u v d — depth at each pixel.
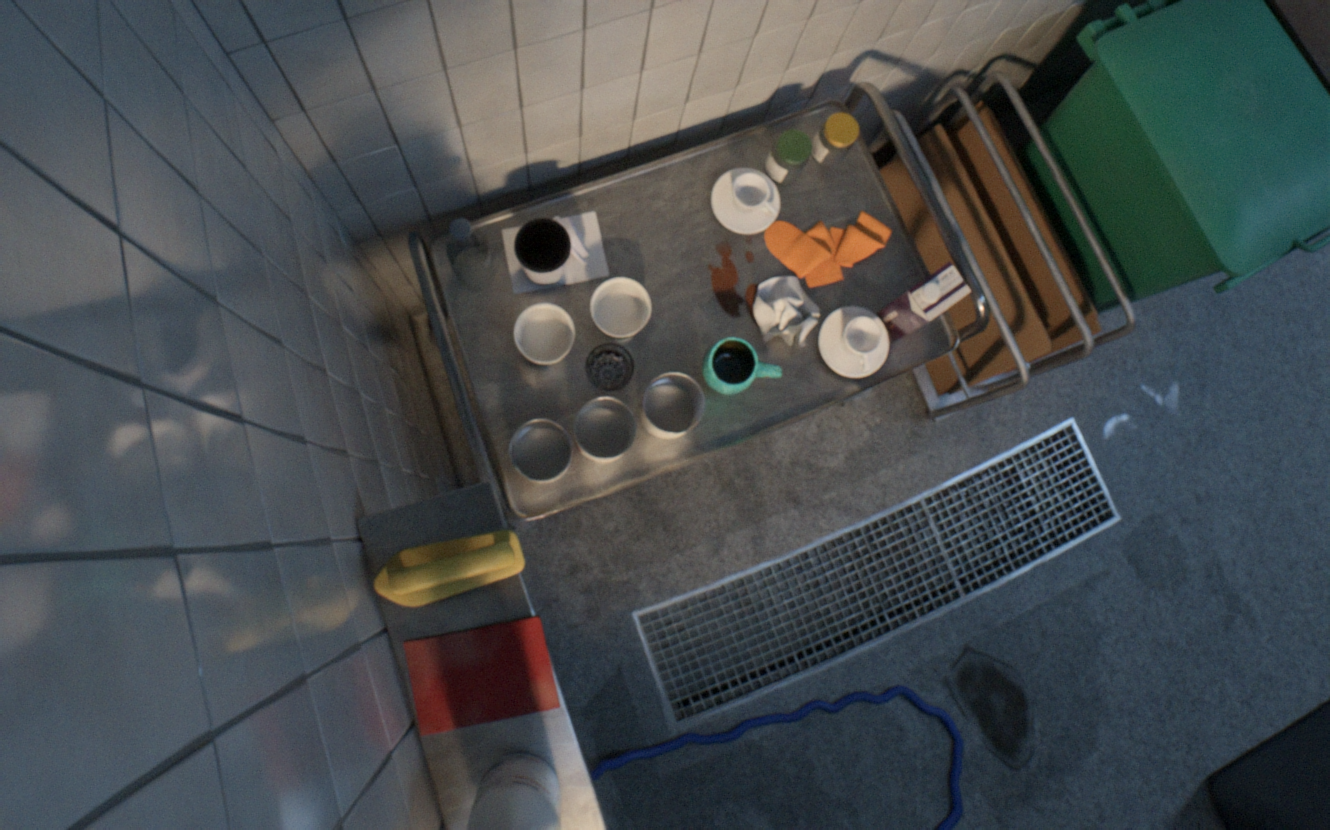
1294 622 2.003
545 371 1.610
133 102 0.694
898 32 1.831
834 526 2.171
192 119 0.861
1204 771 1.854
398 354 1.890
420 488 1.534
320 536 0.801
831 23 1.668
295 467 0.809
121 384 0.499
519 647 0.883
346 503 0.955
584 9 1.321
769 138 1.840
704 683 2.078
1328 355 2.344
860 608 2.076
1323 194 1.632
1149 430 2.261
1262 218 1.607
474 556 0.870
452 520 0.960
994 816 1.816
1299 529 2.111
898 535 2.260
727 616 2.164
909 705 1.941
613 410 1.572
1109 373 2.347
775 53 1.697
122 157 0.632
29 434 0.375
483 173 1.716
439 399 2.335
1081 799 1.830
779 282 1.680
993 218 2.252
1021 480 2.217
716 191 1.764
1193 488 2.176
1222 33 1.814
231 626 0.516
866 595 2.086
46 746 0.301
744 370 1.597
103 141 0.602
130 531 0.437
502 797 0.708
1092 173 1.985
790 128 1.850
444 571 0.861
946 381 2.252
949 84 2.286
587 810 0.807
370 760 0.671
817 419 2.313
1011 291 2.064
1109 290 2.028
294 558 0.698
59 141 0.525
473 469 2.248
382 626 0.894
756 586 2.108
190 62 0.918
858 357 1.582
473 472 2.244
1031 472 2.330
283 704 0.544
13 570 0.322
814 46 1.734
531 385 1.597
